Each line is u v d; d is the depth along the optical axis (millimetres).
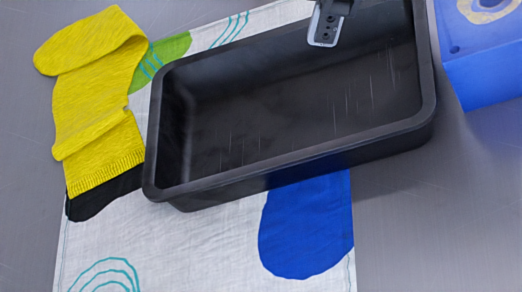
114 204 1183
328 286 1028
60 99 1310
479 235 1005
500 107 1081
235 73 1206
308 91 1176
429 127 1069
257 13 1281
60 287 1142
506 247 988
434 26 1174
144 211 1163
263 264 1069
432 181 1058
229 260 1086
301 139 1140
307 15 1250
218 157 1166
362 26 1170
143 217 1158
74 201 1207
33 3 1443
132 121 1235
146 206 1166
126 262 1130
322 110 1154
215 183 1089
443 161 1067
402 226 1040
